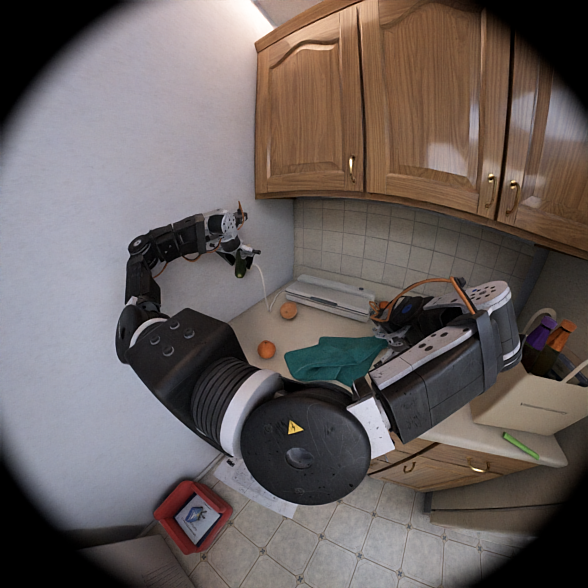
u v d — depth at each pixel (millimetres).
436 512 312
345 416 95
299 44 242
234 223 416
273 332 656
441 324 162
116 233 269
